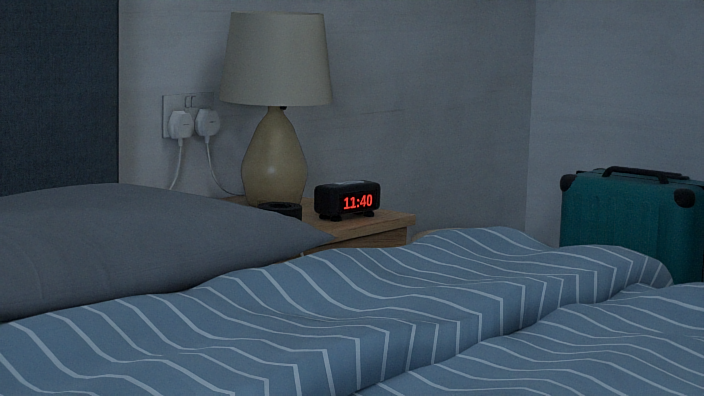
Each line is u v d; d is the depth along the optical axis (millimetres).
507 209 3923
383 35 3356
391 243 2779
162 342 1433
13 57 2361
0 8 2327
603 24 3793
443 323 1533
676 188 3467
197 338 1455
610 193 3549
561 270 1815
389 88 3402
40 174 2436
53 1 2418
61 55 2440
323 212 2705
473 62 3689
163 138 2807
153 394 1250
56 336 1360
